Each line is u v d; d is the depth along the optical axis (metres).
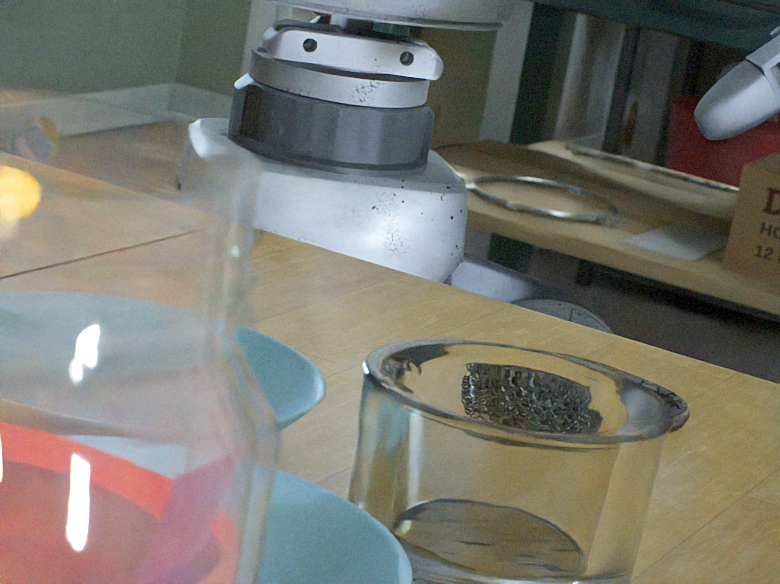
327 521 0.508
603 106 4.225
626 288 4.048
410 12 0.928
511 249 2.644
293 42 0.943
